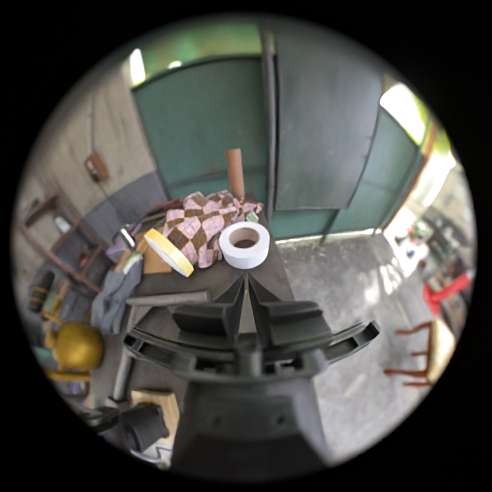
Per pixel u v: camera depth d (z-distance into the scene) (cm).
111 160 32.7
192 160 53.7
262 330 6.1
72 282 43.5
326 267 97.0
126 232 26.4
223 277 22.0
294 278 94.7
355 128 26.5
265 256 23.5
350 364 37.7
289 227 104.3
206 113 34.5
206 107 31.9
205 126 40.0
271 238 28.1
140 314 15.0
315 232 112.6
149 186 54.9
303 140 38.7
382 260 86.9
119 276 20.5
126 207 60.4
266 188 58.8
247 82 22.9
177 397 7.3
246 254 20.3
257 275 21.7
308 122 31.1
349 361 39.5
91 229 62.0
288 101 24.6
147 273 23.6
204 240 22.1
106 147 25.5
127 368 7.9
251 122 40.7
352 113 20.6
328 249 111.4
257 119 39.4
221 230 27.2
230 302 6.8
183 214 25.5
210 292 20.0
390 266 78.2
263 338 5.9
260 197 78.9
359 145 33.3
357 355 39.9
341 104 19.2
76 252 53.7
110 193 47.6
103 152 26.4
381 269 79.9
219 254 22.4
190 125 37.9
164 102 23.9
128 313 16.3
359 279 80.9
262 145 51.2
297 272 98.3
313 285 87.4
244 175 65.5
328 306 72.6
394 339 31.5
